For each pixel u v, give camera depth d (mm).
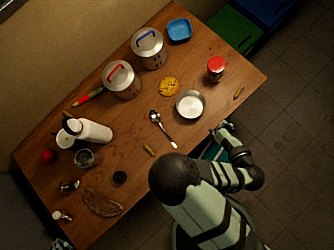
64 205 865
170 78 879
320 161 1433
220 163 469
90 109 919
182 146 838
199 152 1111
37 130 938
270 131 1517
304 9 1629
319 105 1495
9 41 564
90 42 805
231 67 864
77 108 928
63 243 639
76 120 650
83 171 877
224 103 844
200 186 345
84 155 874
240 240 328
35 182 899
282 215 1413
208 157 1101
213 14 1359
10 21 529
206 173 399
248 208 1454
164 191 332
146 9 884
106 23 788
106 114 905
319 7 1615
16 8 496
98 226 832
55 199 874
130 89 810
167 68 901
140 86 890
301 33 1600
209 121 840
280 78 1568
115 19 805
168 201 338
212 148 1106
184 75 885
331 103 1484
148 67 884
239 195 1476
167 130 857
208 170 412
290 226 1393
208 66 767
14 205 901
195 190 330
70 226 847
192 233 349
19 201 945
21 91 732
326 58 1542
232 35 1198
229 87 851
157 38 790
